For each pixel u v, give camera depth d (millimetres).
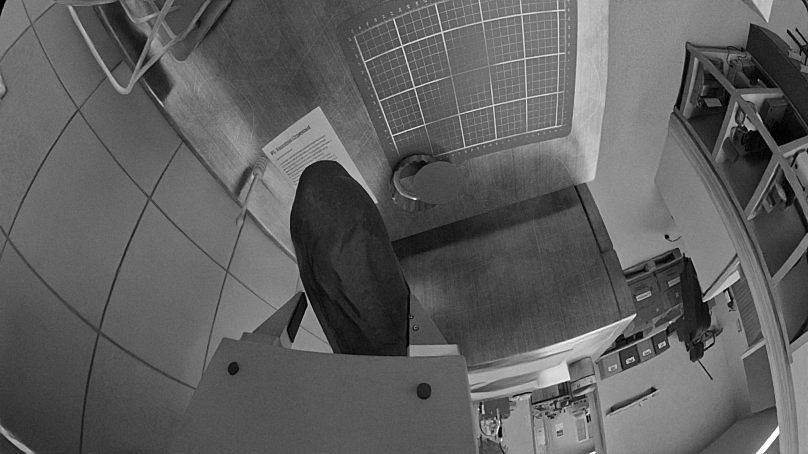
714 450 1673
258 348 109
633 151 1360
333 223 147
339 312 151
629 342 3950
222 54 239
